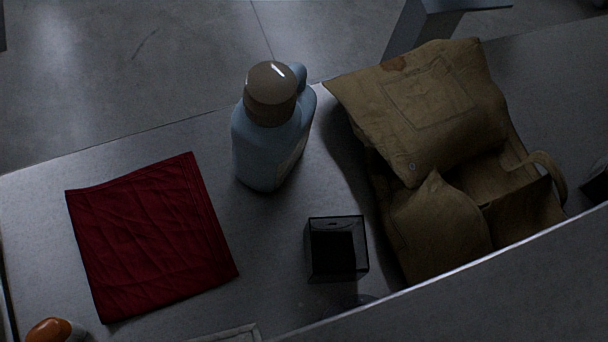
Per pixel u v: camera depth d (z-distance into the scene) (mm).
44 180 748
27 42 1846
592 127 891
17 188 738
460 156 805
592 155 868
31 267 698
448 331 276
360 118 786
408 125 780
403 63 861
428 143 766
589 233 307
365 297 704
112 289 689
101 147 777
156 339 684
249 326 702
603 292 293
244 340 693
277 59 1921
